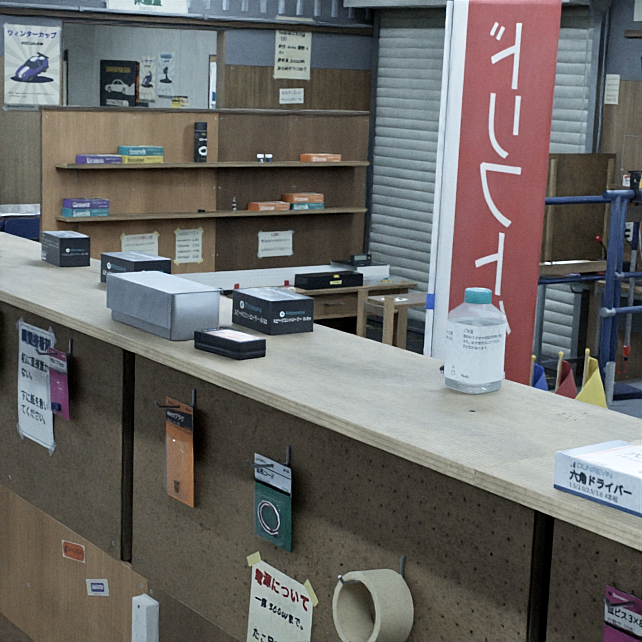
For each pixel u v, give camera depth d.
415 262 9.951
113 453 2.308
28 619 2.646
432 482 1.639
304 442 1.850
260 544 1.957
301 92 9.952
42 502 2.555
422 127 9.779
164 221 7.100
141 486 2.235
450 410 1.618
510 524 1.535
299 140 7.493
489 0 4.092
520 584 1.529
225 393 2.005
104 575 2.368
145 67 13.031
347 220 7.766
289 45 9.829
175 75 12.601
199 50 12.233
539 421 1.583
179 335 1.952
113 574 2.340
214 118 7.169
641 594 1.387
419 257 9.907
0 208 8.730
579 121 8.578
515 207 4.068
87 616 2.434
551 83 3.912
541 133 3.958
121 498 2.307
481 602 1.584
